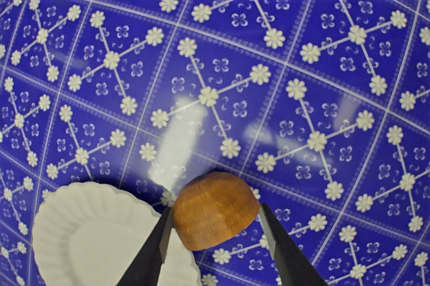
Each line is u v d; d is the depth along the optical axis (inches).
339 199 6.56
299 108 6.48
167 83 6.87
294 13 6.24
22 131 7.74
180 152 7.01
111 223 7.17
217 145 6.86
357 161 6.40
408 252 6.39
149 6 6.73
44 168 7.73
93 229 7.32
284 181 6.71
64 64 7.25
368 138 6.30
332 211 6.61
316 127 6.47
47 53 7.31
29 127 7.67
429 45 5.76
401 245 6.41
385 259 6.52
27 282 8.57
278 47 6.40
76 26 7.08
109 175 7.38
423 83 5.91
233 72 6.61
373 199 6.42
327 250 6.74
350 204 6.53
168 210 5.75
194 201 5.11
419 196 6.21
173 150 7.03
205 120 6.83
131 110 7.08
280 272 4.01
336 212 6.60
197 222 4.93
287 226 6.82
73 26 7.10
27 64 7.47
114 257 7.33
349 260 6.67
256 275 7.09
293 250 4.07
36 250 7.21
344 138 6.39
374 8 5.91
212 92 6.74
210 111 6.79
